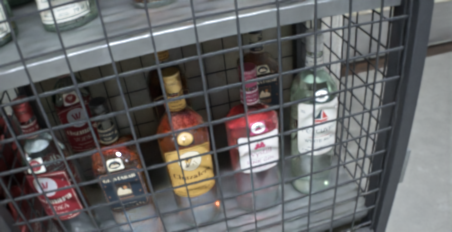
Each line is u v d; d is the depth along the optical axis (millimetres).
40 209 959
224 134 1060
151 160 1005
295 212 829
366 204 811
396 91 620
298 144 790
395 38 578
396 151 659
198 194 760
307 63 710
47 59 455
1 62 469
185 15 510
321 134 758
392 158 673
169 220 844
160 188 924
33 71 455
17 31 551
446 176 978
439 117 1174
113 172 679
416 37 531
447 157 1033
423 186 963
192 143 690
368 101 1278
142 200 734
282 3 512
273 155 761
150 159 1008
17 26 569
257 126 714
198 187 750
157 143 1057
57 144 486
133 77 972
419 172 1004
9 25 387
